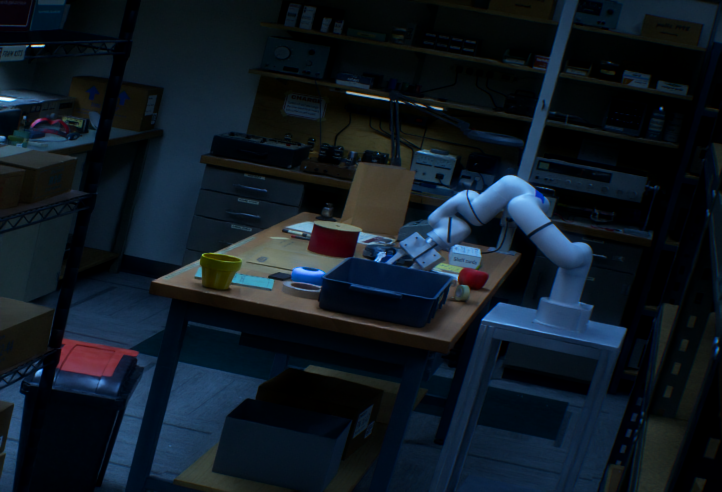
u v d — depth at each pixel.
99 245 8.144
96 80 7.679
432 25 7.485
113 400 4.486
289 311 4.261
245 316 4.354
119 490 4.906
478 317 5.785
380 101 7.602
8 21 2.853
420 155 7.385
